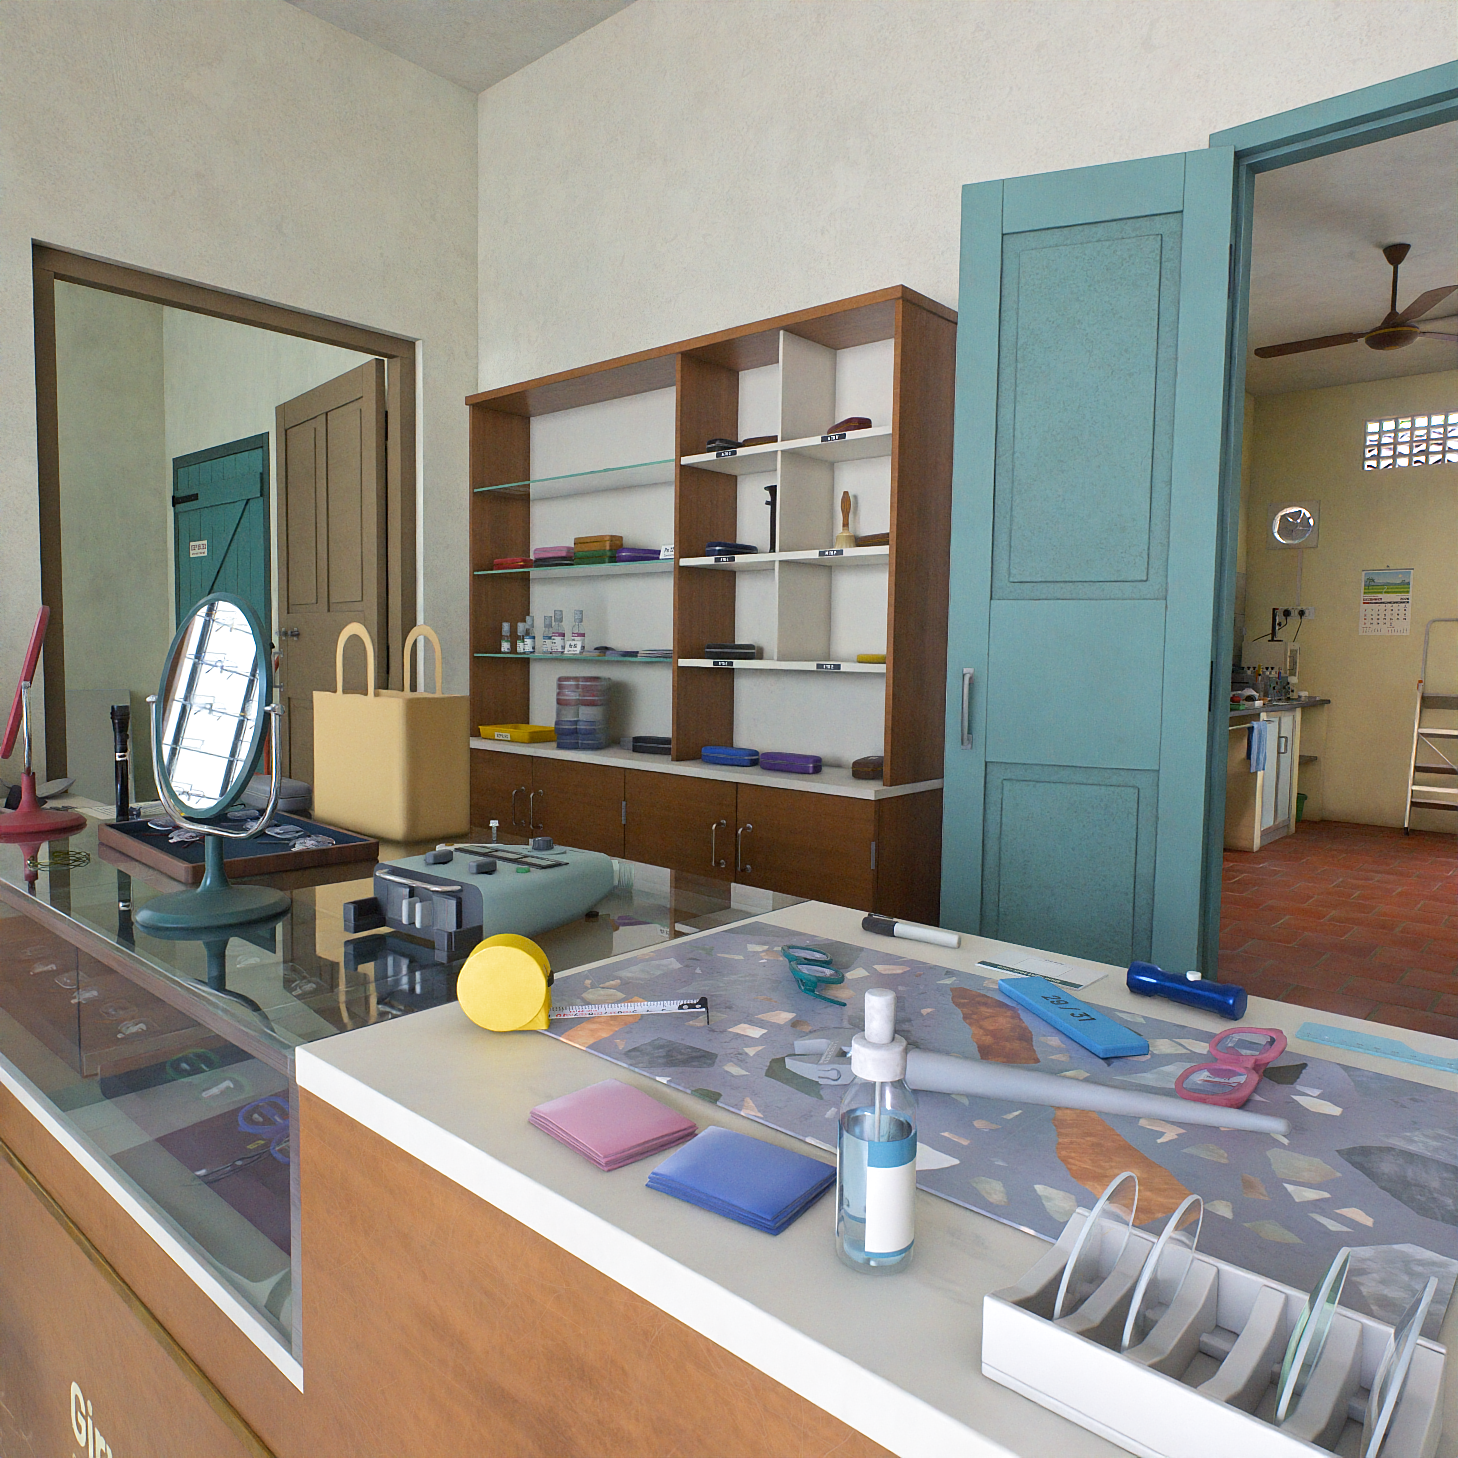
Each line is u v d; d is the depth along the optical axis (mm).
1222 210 1963
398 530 3498
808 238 2663
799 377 2503
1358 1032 719
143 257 2824
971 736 2189
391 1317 607
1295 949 4115
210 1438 801
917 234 2452
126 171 2782
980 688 2178
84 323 5201
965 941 937
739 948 894
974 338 2144
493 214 3539
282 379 4603
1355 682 7231
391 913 932
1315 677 7396
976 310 2139
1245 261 2039
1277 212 4423
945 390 2370
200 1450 816
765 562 2553
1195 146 2034
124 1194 910
